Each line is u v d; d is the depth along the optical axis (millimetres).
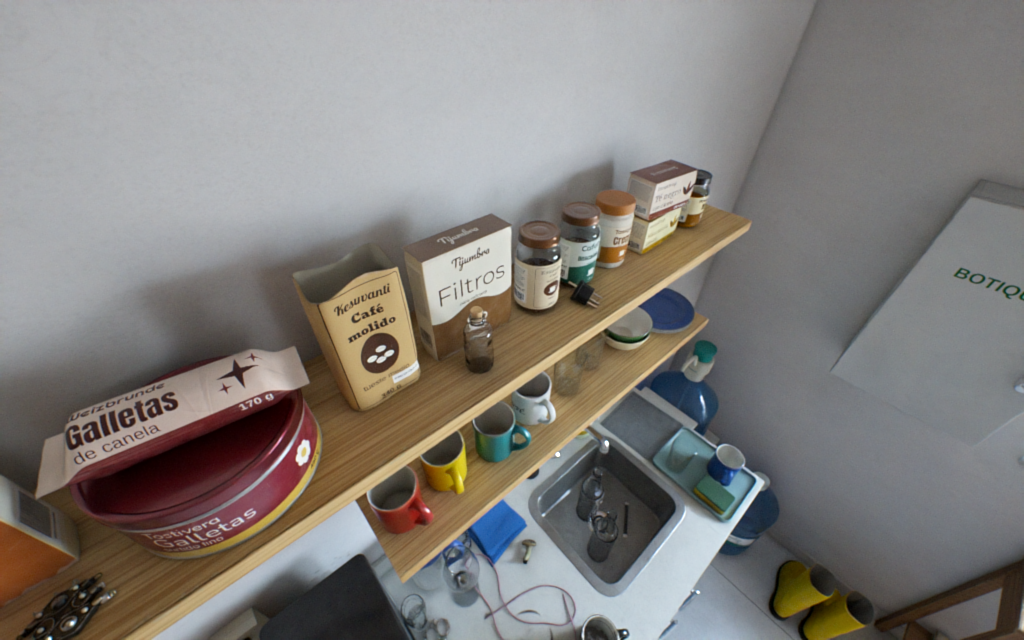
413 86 471
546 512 1282
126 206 358
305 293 424
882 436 1384
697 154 1038
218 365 363
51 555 349
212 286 437
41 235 332
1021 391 940
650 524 1261
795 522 1822
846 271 1256
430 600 986
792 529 1852
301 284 416
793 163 1240
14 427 384
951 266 962
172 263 402
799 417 1587
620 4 616
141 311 405
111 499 329
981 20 869
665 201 741
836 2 1022
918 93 983
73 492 332
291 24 370
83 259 356
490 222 526
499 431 817
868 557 1621
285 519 401
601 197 693
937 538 1391
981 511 1258
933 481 1324
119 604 345
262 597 768
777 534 1918
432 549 655
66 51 293
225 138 380
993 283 921
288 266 481
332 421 488
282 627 679
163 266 398
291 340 533
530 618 961
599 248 726
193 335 449
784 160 1254
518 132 610
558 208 769
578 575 1032
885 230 1142
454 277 498
